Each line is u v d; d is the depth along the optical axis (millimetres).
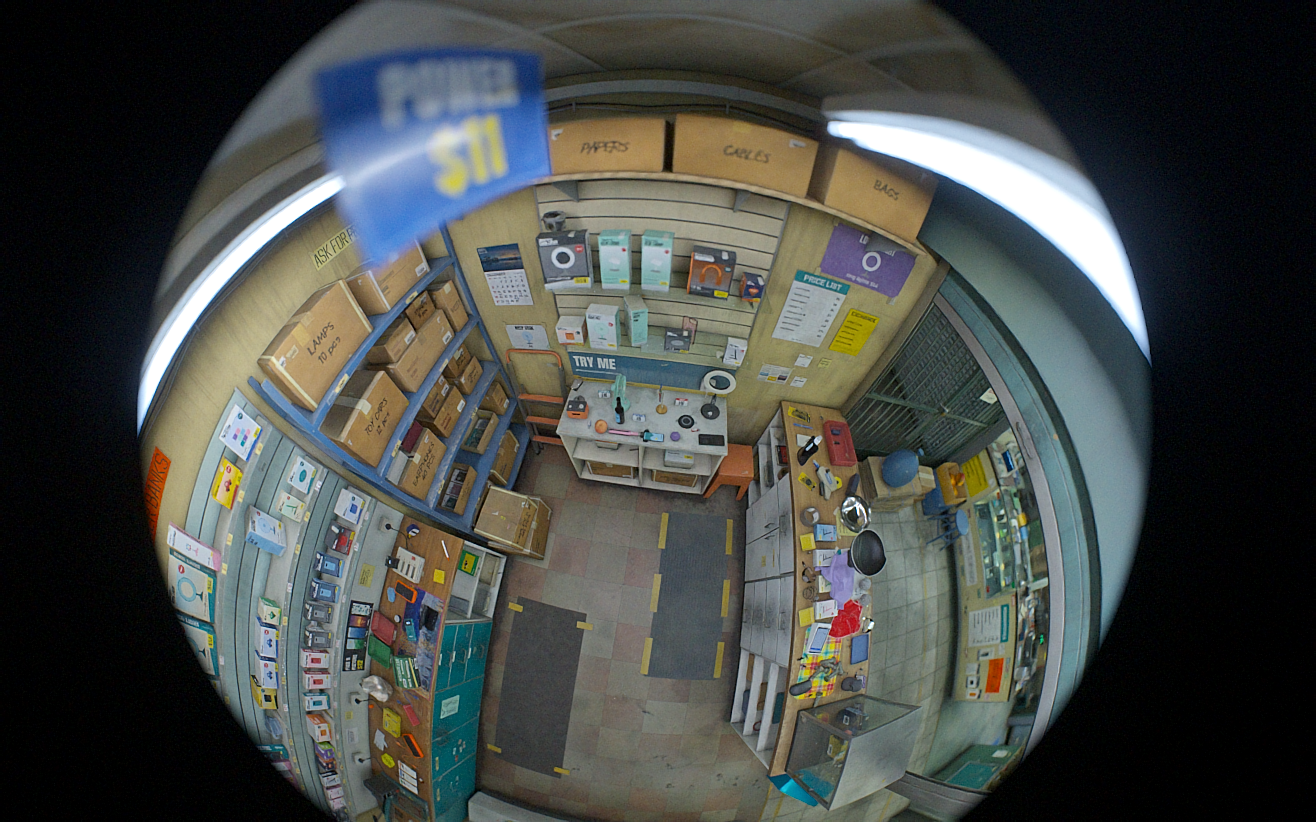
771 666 1132
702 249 931
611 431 1681
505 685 1400
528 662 1544
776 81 403
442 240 1088
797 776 454
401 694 727
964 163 78
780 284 1158
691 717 1338
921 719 798
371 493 1139
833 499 1408
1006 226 225
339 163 62
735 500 2352
